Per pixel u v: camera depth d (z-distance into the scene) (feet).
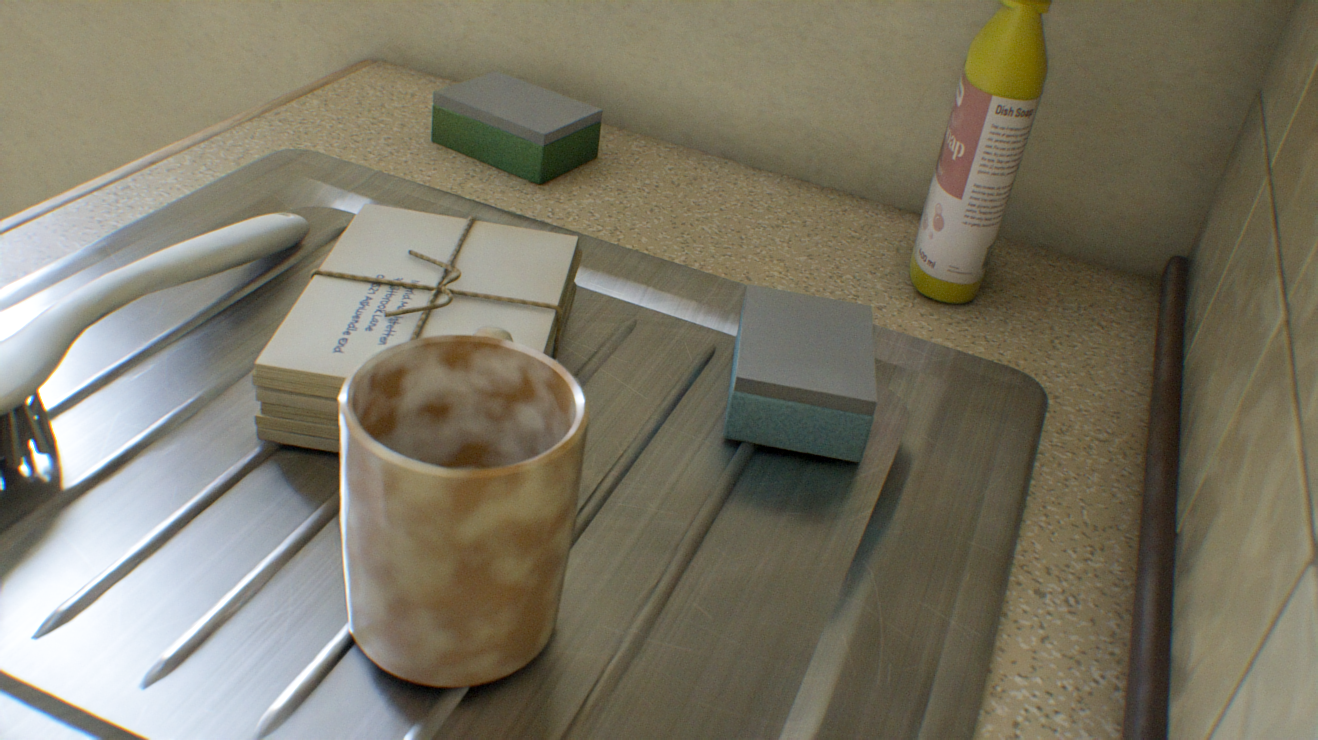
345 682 1.355
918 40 2.459
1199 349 1.943
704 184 2.601
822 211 2.564
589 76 2.780
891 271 2.369
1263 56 2.233
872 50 2.504
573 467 1.268
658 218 2.431
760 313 1.939
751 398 1.786
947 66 2.461
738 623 1.514
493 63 2.860
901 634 1.506
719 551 1.624
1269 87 2.113
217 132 2.502
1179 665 1.386
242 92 3.187
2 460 1.590
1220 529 1.407
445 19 2.854
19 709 1.244
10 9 3.362
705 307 2.138
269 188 2.299
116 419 1.692
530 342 1.749
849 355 1.865
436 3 2.843
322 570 1.497
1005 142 2.092
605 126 2.804
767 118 2.662
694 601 1.537
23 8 3.342
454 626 1.288
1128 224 2.469
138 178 2.280
